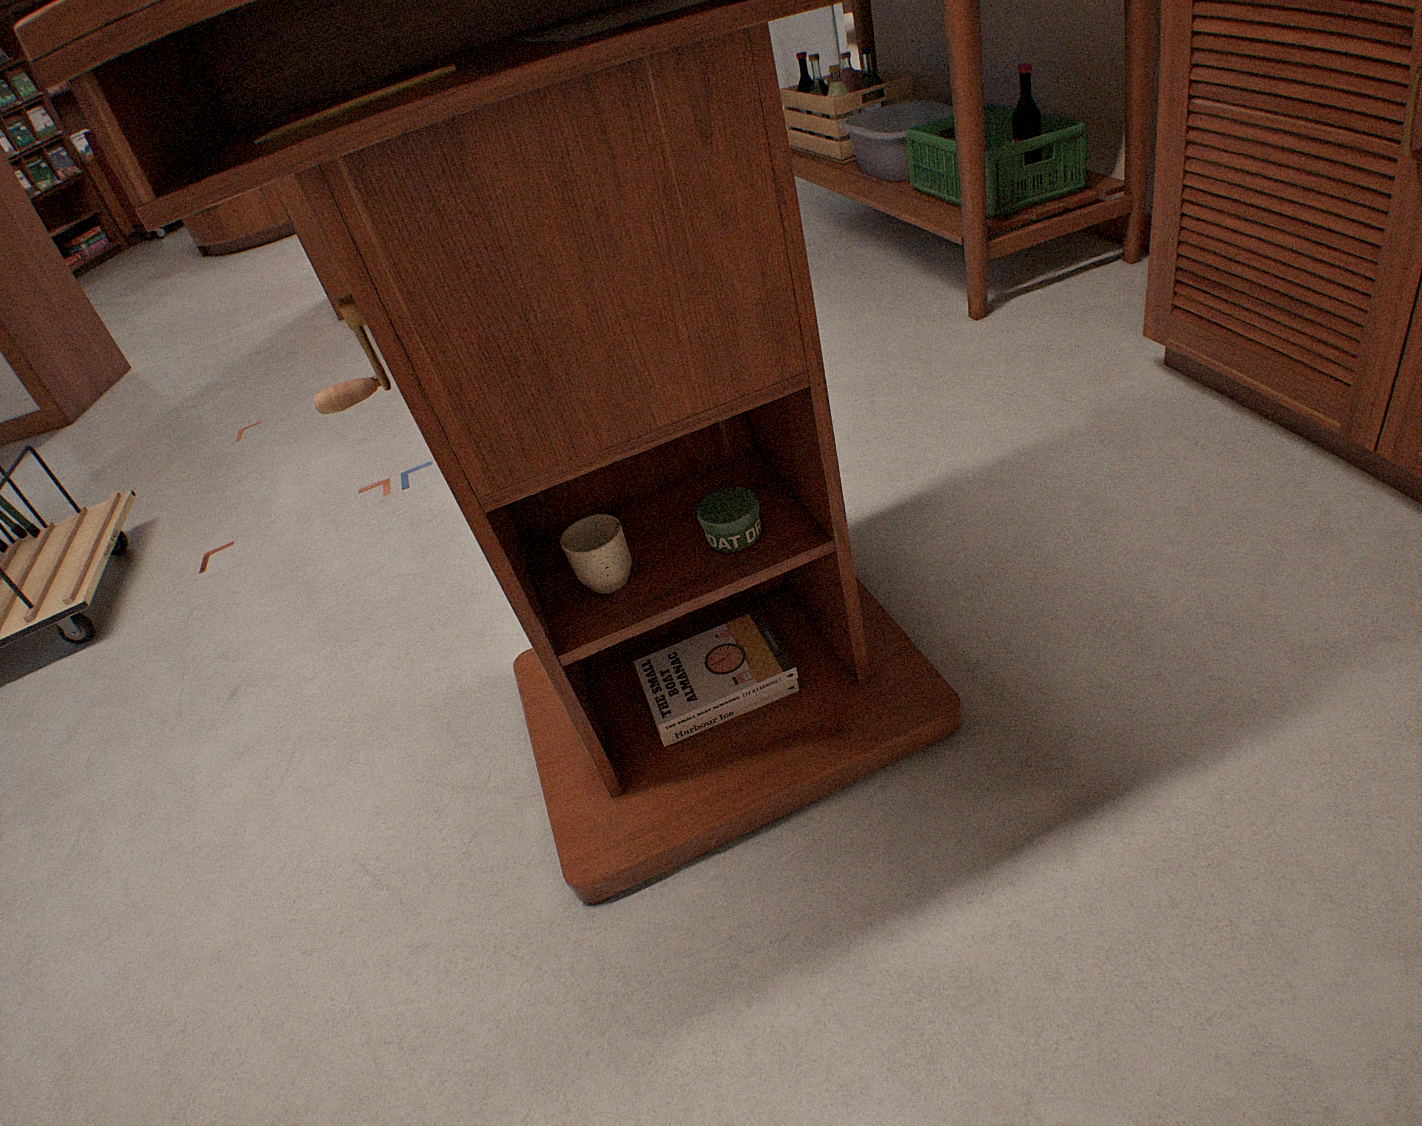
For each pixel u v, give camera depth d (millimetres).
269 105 804
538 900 1073
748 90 675
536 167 651
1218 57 1216
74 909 1209
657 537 1081
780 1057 863
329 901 1135
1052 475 1513
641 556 1057
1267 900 865
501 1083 898
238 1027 1007
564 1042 922
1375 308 1142
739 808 1054
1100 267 2131
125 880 1236
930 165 2152
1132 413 1606
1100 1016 821
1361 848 878
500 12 835
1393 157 1015
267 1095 929
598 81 631
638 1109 850
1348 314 1195
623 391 788
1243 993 800
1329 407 1295
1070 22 2040
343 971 1045
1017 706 1144
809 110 2653
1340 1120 685
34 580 1842
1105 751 1059
